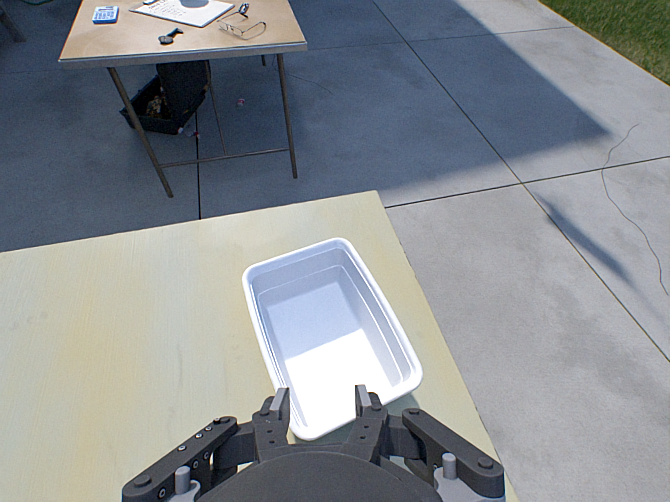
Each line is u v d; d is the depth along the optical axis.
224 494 0.080
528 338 1.334
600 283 1.499
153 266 0.587
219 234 0.634
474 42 2.871
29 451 0.424
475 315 1.384
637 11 3.355
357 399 0.191
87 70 2.356
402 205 1.734
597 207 1.777
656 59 2.766
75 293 0.551
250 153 1.602
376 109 2.224
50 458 0.420
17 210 1.605
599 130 2.187
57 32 2.656
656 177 1.935
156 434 0.439
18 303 0.537
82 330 0.516
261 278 0.487
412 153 1.974
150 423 0.446
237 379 0.484
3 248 1.478
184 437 0.439
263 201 1.705
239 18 1.228
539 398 1.203
